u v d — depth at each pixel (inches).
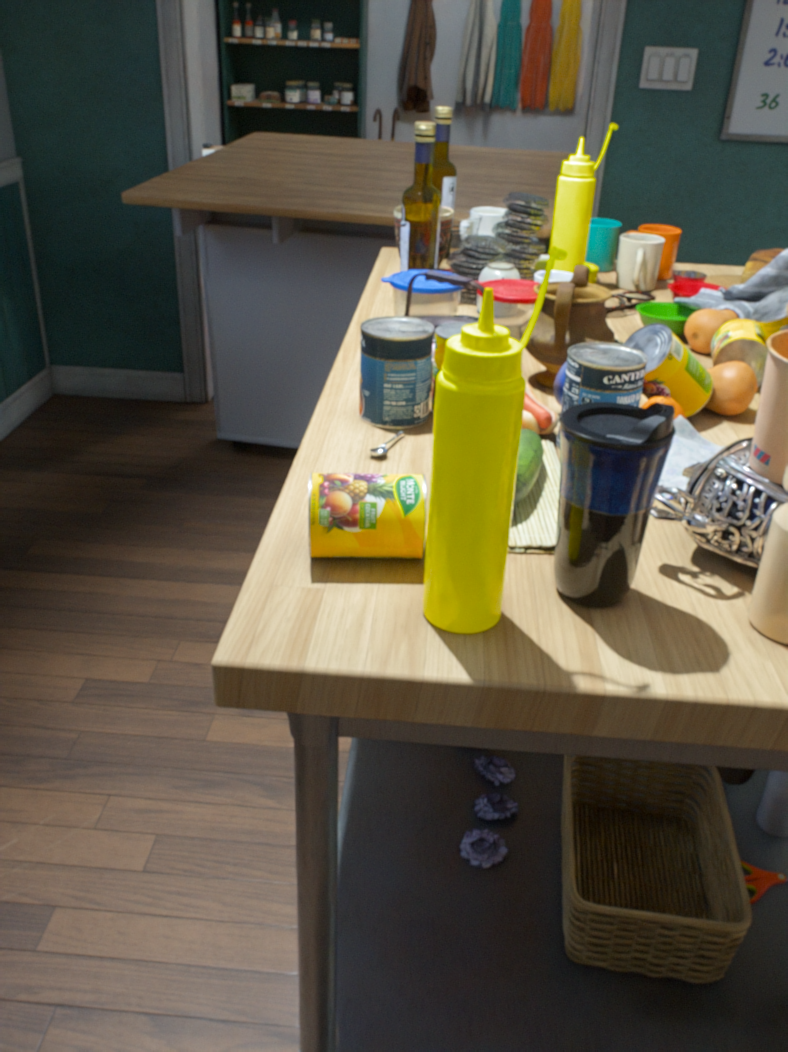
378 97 228.74
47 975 55.00
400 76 222.90
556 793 56.20
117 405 135.36
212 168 105.58
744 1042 42.69
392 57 224.31
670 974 45.10
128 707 76.58
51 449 120.91
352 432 42.99
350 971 45.11
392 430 43.39
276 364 112.34
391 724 30.81
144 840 64.27
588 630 29.47
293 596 30.55
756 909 49.25
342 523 31.08
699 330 54.50
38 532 101.58
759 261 61.91
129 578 94.08
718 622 30.16
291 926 58.62
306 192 96.40
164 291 130.51
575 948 46.38
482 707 27.31
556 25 218.62
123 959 56.17
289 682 27.38
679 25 110.60
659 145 116.99
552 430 42.71
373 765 57.71
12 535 100.78
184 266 128.09
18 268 125.06
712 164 117.60
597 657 28.21
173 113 118.80
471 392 25.21
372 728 30.95
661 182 119.04
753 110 113.88
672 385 43.65
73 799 67.37
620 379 39.22
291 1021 53.06
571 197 62.95
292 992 54.65
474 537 27.28
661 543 34.71
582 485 28.36
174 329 133.05
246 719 75.78
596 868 51.26
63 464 117.05
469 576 27.92
